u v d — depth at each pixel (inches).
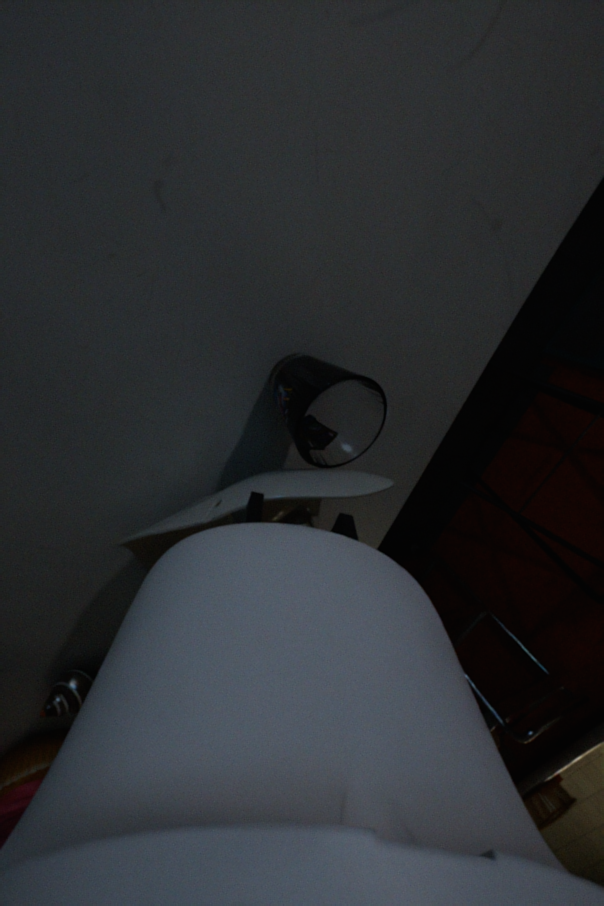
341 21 5.23
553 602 57.01
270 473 6.71
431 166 6.84
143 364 6.62
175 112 4.98
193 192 5.53
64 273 5.41
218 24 4.74
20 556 7.74
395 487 12.29
